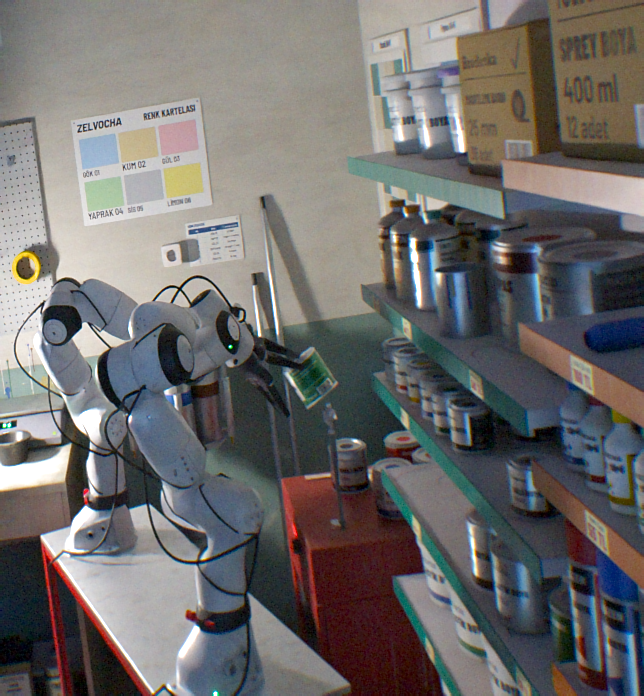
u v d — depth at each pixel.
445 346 1.739
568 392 1.411
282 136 3.667
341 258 3.686
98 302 2.724
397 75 2.119
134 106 3.706
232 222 3.708
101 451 2.854
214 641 2.112
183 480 2.052
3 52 3.731
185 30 3.665
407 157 2.083
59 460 3.364
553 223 2.031
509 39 1.414
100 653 3.638
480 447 1.778
